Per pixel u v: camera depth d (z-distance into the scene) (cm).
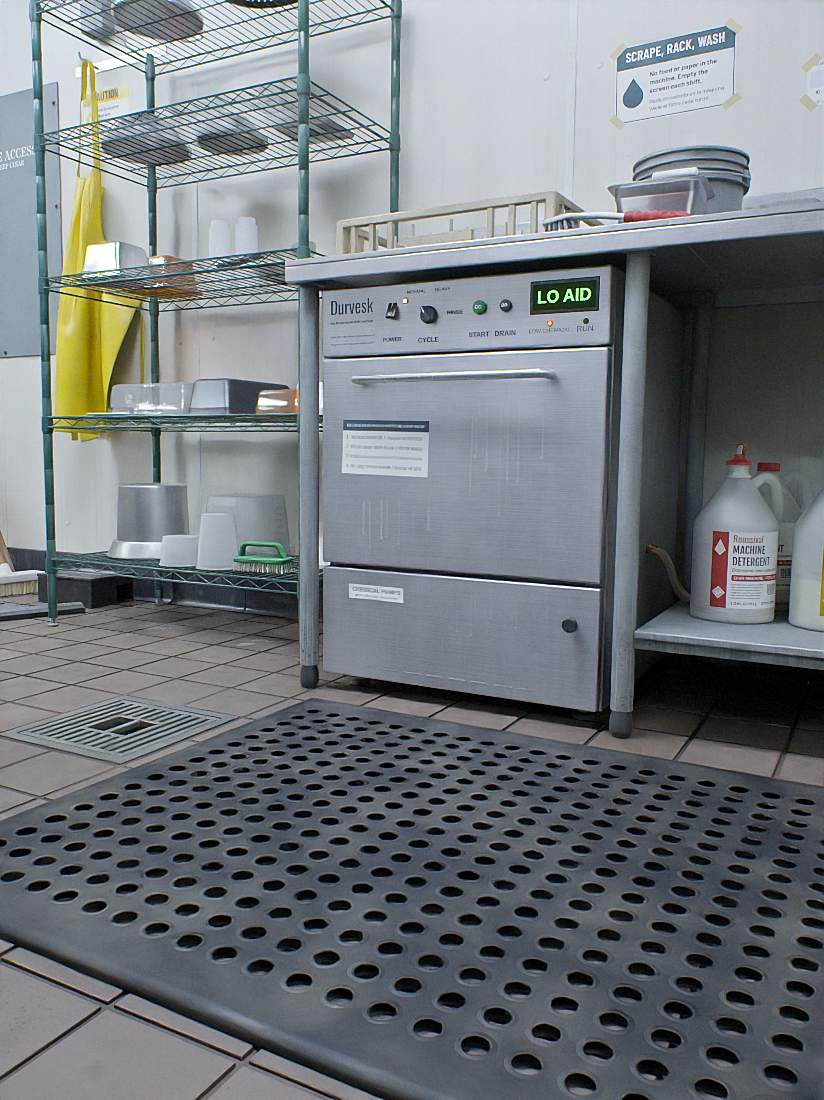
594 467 162.2
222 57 267.2
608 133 220.2
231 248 277.2
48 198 311.8
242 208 274.0
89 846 113.7
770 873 108.5
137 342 298.8
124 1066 74.9
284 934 93.5
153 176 282.3
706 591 170.0
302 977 87.8
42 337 250.3
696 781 138.8
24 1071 74.2
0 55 318.0
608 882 105.7
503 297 167.7
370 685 198.5
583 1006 81.9
